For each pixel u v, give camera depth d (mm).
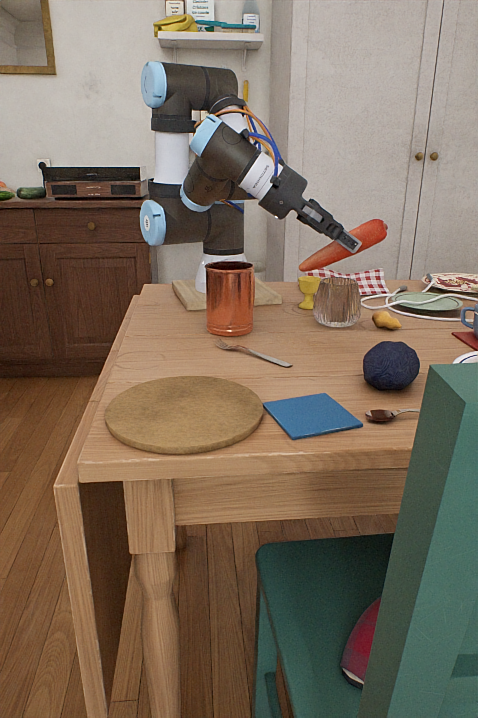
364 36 2051
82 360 2579
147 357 802
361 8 2016
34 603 1286
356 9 2015
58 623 1231
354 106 2139
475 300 1081
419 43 2077
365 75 2101
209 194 861
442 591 267
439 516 242
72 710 1037
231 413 605
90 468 529
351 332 920
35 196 2378
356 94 2124
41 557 1433
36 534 1521
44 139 2612
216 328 895
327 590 747
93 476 533
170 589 664
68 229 2331
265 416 620
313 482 619
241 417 596
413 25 2052
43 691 1074
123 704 1049
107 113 2595
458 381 229
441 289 1186
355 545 834
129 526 604
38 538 1505
